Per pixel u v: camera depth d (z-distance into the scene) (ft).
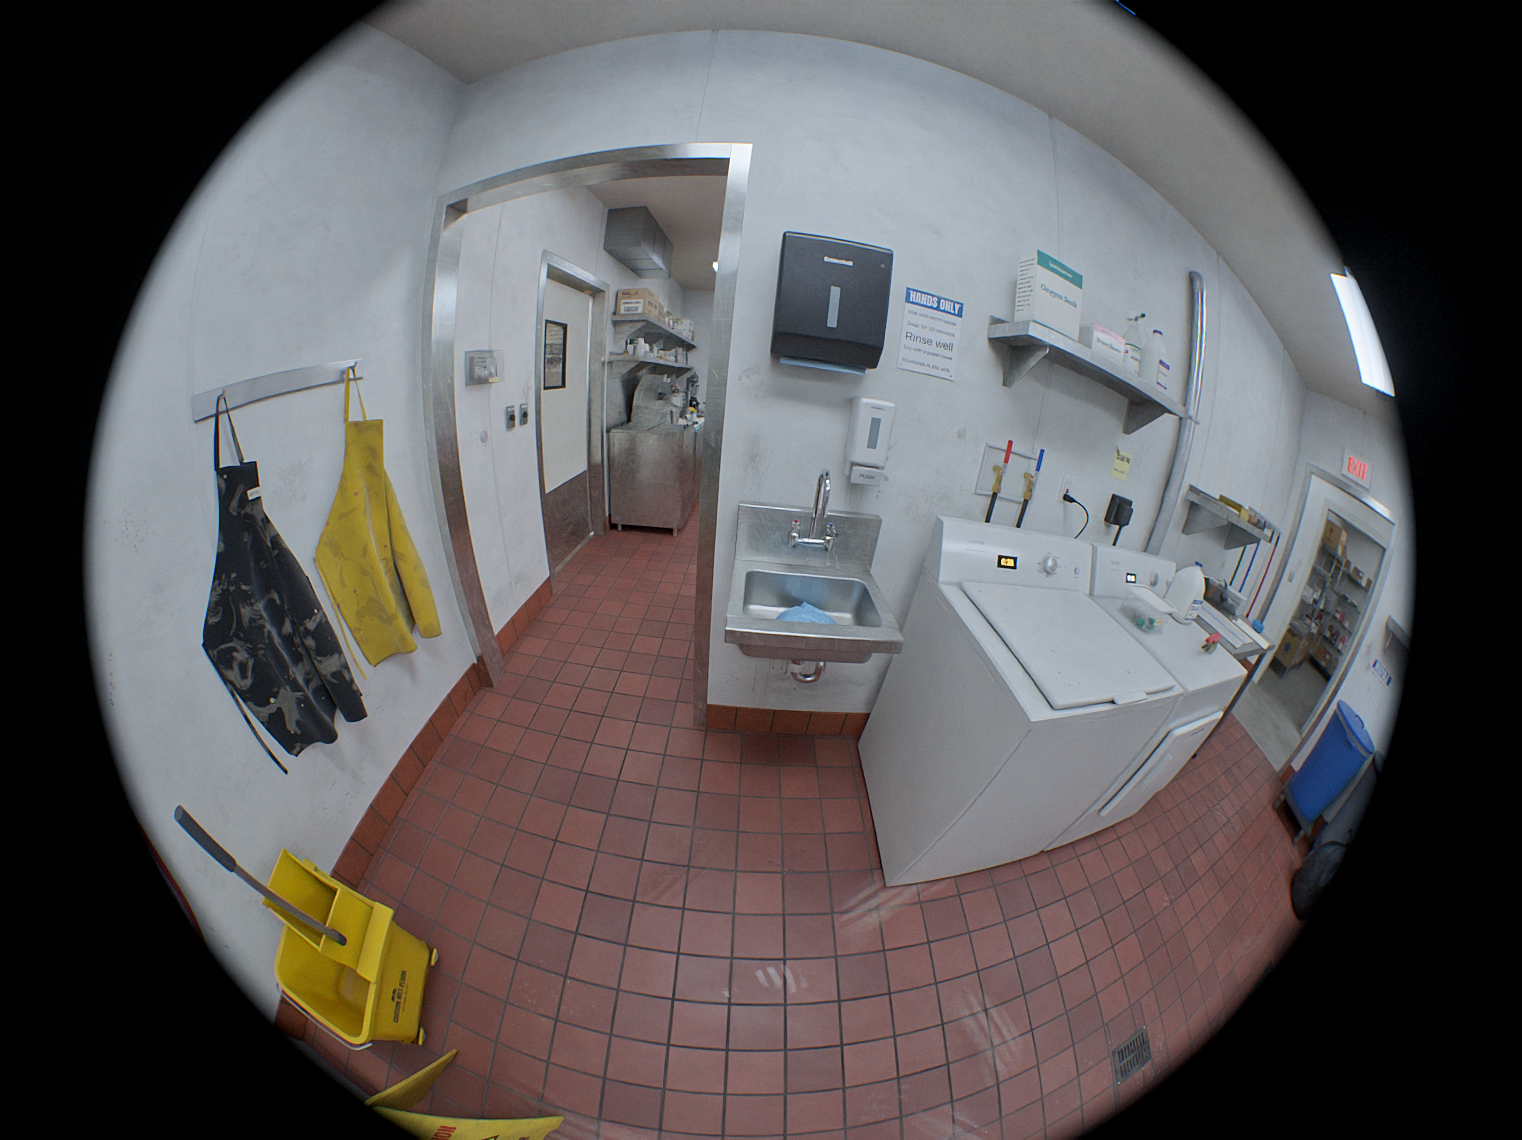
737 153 2.379
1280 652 5.262
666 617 7.764
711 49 1.651
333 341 1.905
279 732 1.536
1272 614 4.879
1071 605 3.156
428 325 3.001
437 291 2.876
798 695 5.065
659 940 2.594
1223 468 3.242
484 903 2.432
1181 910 1.466
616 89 1.894
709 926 2.809
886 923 2.828
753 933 2.771
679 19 1.251
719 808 4.178
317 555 2.219
